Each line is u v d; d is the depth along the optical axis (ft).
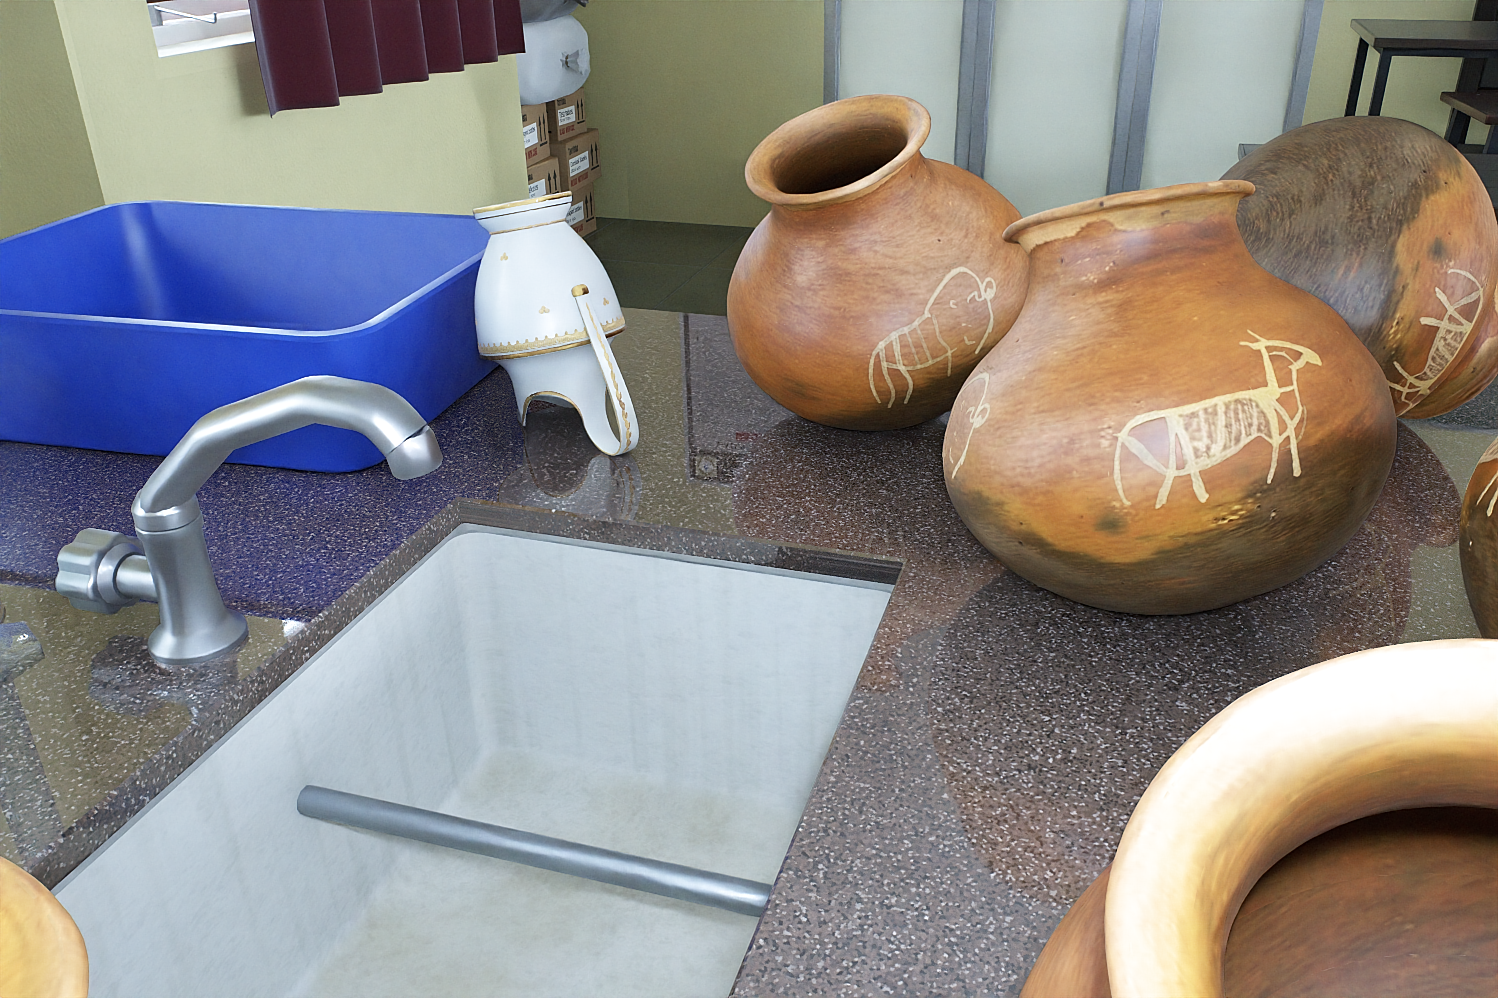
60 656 2.119
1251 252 2.603
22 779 1.826
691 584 2.584
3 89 8.149
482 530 2.671
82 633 2.184
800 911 1.575
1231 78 10.192
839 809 1.748
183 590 2.070
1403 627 2.157
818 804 1.758
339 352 2.582
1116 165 10.701
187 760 1.937
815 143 2.826
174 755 1.908
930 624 2.182
